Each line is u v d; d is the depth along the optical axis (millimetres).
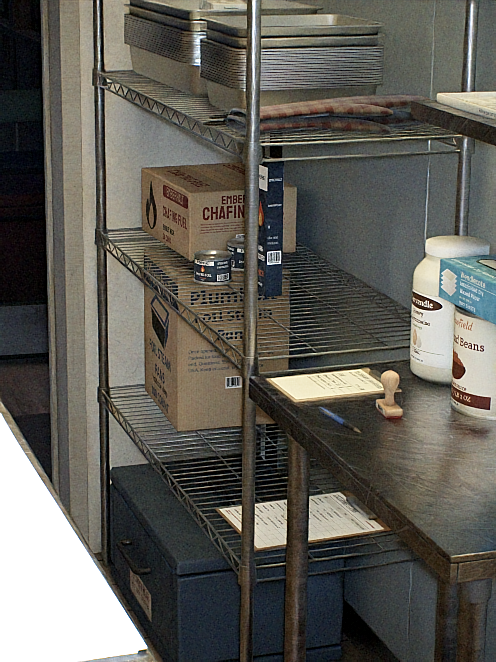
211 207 3652
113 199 4066
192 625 3569
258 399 2838
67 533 661
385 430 2601
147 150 4060
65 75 3929
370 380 2848
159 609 3697
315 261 3679
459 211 2977
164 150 4075
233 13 3374
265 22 3286
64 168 3990
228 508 3309
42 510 685
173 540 3632
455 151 2940
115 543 4083
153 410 4257
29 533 661
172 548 3588
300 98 3105
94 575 622
